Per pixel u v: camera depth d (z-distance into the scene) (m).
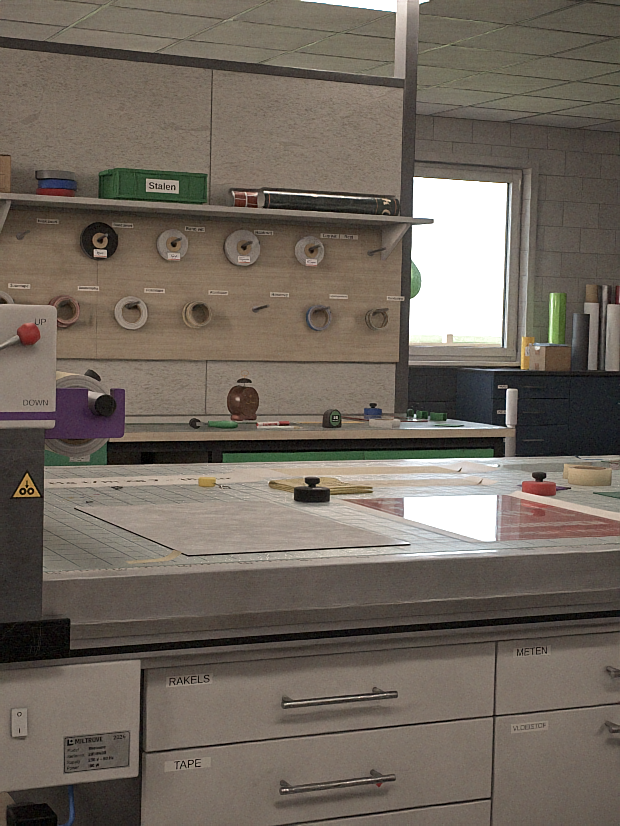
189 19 7.145
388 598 2.347
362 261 6.293
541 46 7.615
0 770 2.103
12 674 2.101
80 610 2.137
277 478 3.509
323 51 7.898
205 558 2.324
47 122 5.716
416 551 2.448
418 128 10.220
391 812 2.457
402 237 6.388
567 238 10.791
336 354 6.271
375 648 2.412
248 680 2.330
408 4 6.325
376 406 6.395
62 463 4.956
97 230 5.759
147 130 5.884
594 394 10.401
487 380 10.111
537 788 2.573
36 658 2.065
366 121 6.284
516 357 10.790
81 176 5.785
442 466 3.897
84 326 5.805
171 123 5.924
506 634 2.516
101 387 2.284
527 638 2.548
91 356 5.825
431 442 5.572
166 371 5.984
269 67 6.081
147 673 2.259
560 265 10.781
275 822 2.366
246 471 3.646
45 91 5.705
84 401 2.144
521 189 10.711
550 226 10.723
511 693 2.538
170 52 8.048
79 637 2.126
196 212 5.825
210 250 6.003
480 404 10.194
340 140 6.239
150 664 2.251
